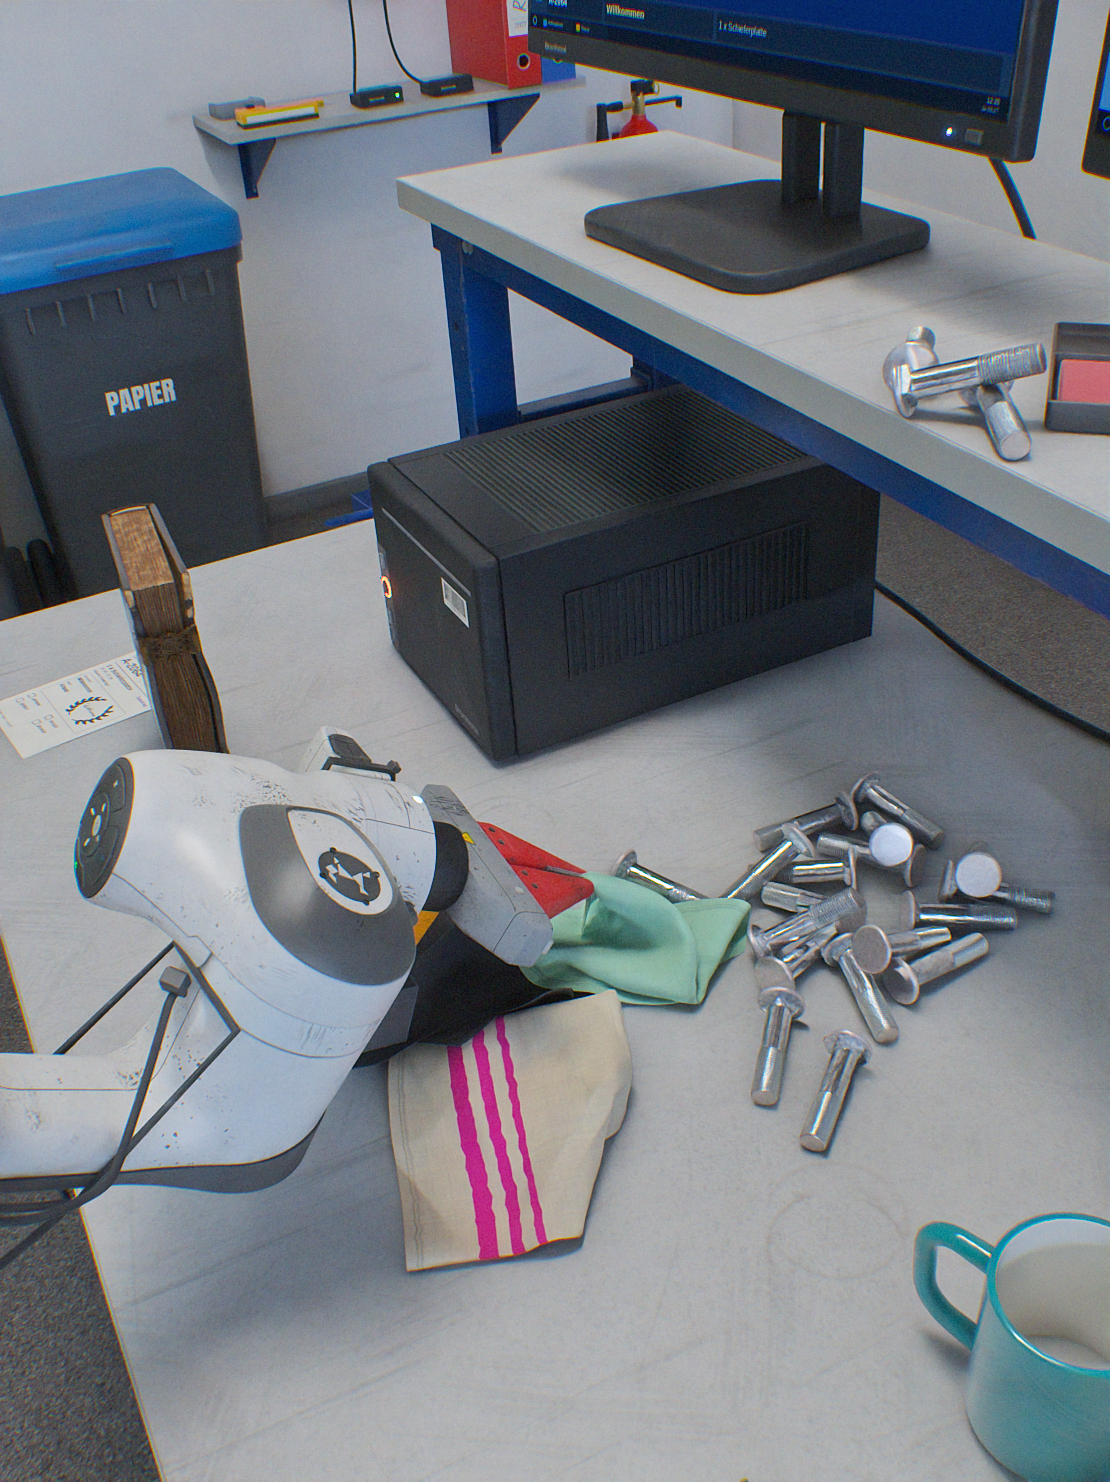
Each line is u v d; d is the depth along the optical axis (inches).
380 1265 29.57
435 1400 26.97
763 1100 32.33
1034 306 33.88
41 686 50.00
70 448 101.65
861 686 46.62
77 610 54.65
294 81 120.63
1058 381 28.99
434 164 129.76
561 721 44.20
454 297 50.03
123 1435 61.72
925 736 44.05
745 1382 26.86
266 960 24.64
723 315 34.65
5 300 93.70
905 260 37.53
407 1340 28.08
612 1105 31.27
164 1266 29.85
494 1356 27.67
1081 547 25.20
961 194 116.12
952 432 27.93
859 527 46.07
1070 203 106.09
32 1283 68.55
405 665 49.61
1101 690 105.17
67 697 49.26
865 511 45.86
